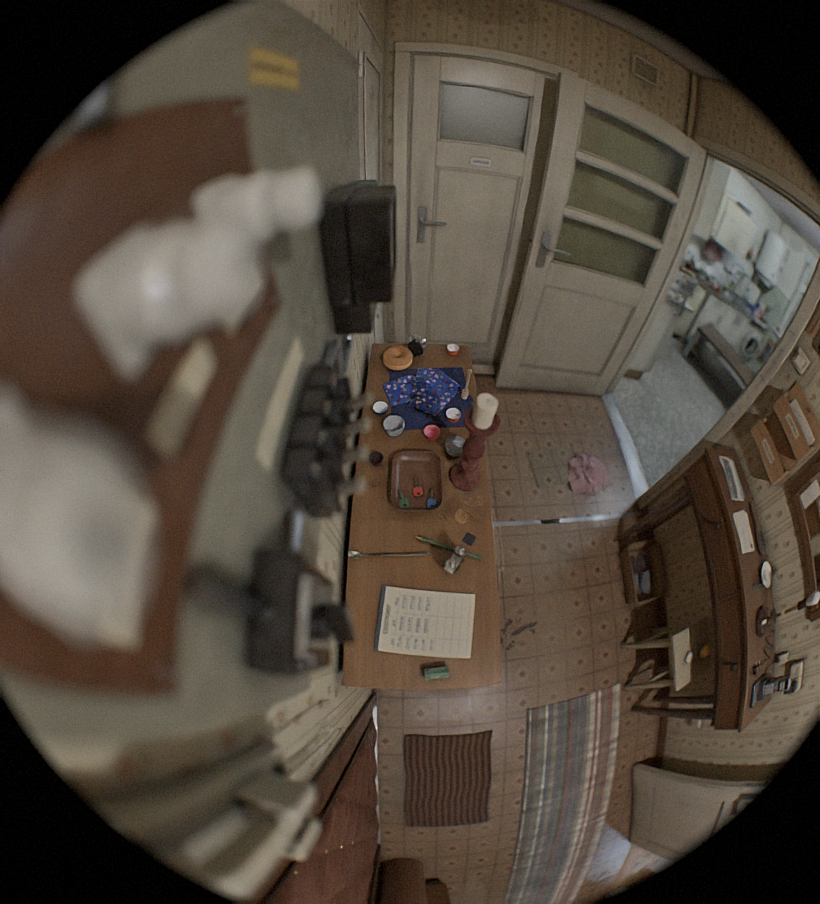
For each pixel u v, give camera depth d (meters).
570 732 0.999
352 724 0.630
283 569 0.235
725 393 2.386
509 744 1.001
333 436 0.348
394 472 0.794
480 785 0.866
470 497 0.778
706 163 0.542
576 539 1.577
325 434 0.348
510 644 1.294
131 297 0.070
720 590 0.707
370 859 0.377
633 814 0.502
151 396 0.118
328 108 0.253
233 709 0.154
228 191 0.120
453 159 1.041
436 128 0.897
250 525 0.241
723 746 0.363
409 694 1.164
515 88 0.651
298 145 0.219
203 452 0.170
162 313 0.081
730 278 2.245
